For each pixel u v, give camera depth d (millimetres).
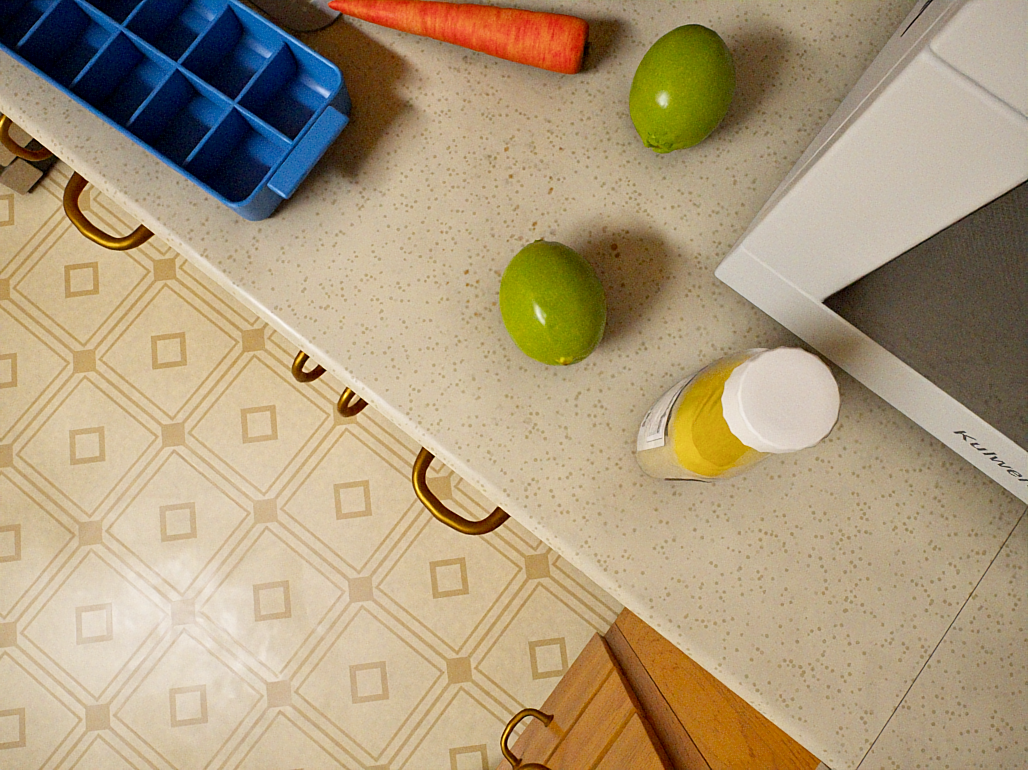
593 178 438
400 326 423
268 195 411
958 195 231
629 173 438
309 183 437
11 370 1341
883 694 393
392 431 1326
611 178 438
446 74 448
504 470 411
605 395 417
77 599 1278
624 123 443
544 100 445
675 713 714
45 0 451
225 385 1338
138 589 1281
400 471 1315
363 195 436
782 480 410
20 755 1238
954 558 404
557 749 901
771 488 410
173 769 1236
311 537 1296
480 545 1295
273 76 427
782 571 403
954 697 393
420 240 431
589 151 440
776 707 392
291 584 1283
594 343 379
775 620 399
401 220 433
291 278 428
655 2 456
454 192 436
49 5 450
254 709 1251
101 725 1246
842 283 325
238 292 428
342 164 439
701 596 400
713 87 386
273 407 1332
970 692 393
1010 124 196
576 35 417
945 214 243
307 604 1278
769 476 411
